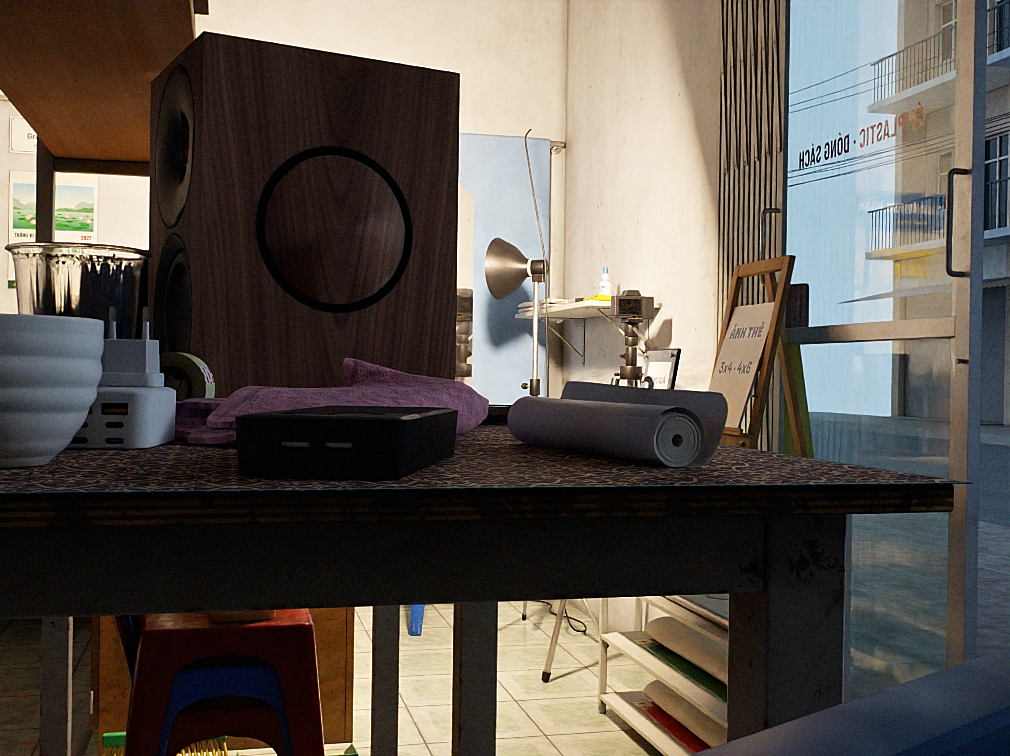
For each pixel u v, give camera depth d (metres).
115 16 1.014
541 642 3.728
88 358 0.483
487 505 0.428
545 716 2.924
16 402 0.455
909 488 0.473
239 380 0.869
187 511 0.402
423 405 0.712
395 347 0.934
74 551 0.430
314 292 0.899
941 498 0.478
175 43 1.095
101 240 4.077
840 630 0.509
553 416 0.628
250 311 0.873
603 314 3.551
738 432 2.232
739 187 2.957
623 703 2.877
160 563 0.438
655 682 2.885
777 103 2.740
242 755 2.595
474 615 1.150
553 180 4.488
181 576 0.440
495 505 0.429
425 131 0.946
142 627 1.942
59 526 0.391
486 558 0.470
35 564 0.427
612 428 0.559
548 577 0.476
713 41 3.128
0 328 0.449
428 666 3.403
